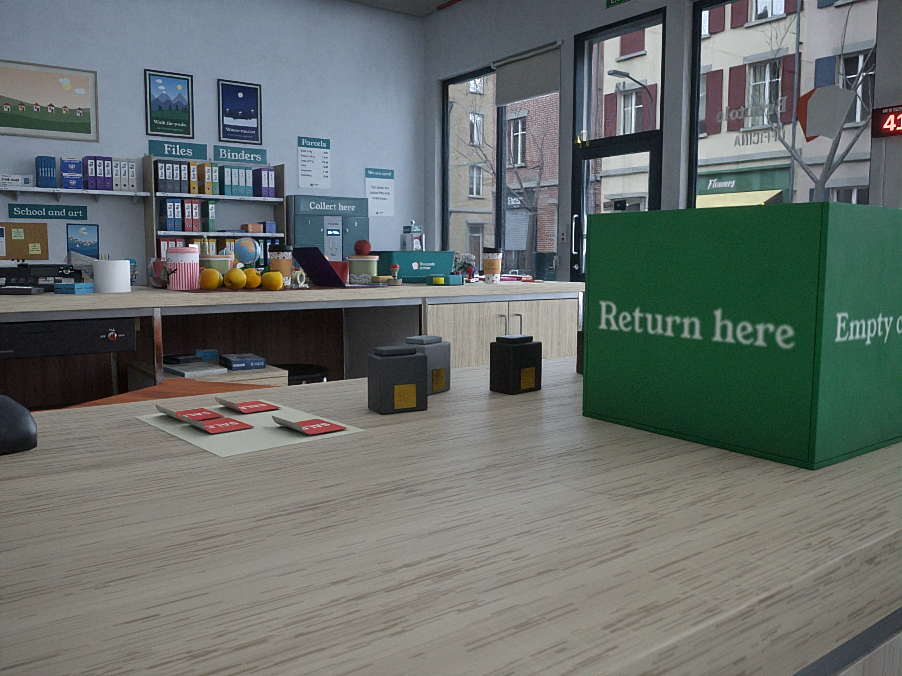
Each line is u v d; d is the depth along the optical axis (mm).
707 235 465
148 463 429
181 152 7962
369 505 359
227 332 3107
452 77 9382
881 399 460
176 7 7807
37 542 309
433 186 9673
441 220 9751
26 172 7132
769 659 270
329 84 8918
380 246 9533
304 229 8391
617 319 528
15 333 2083
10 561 289
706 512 350
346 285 2935
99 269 2354
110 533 320
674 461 438
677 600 260
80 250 7476
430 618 247
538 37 7949
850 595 305
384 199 9497
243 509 352
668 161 6709
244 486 388
